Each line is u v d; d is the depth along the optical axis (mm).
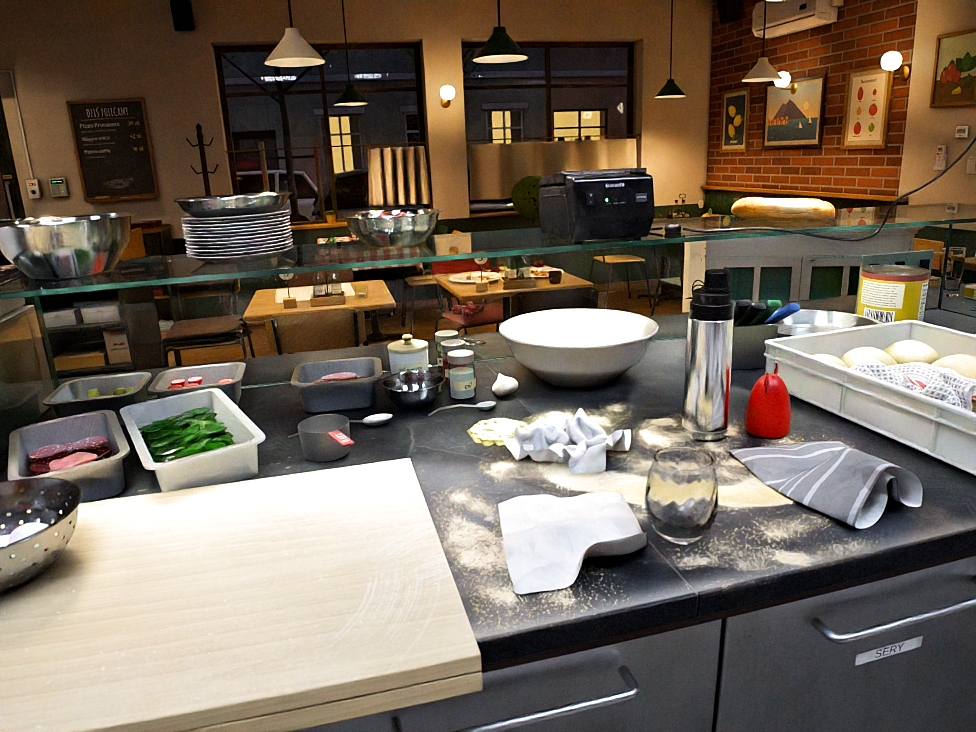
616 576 754
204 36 5491
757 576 739
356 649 628
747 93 6096
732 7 5985
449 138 6213
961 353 1313
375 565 761
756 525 841
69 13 5203
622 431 1046
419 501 902
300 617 676
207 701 570
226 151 5809
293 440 1175
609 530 817
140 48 5399
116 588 734
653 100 6585
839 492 843
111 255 1149
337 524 852
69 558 796
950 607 814
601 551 763
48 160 5456
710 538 818
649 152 6724
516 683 725
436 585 720
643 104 6572
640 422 1184
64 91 5347
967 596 878
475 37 6020
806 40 5313
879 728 910
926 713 929
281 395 1412
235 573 756
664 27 6409
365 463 1072
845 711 880
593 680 751
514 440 1100
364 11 5738
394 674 599
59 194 5524
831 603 813
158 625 670
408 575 740
